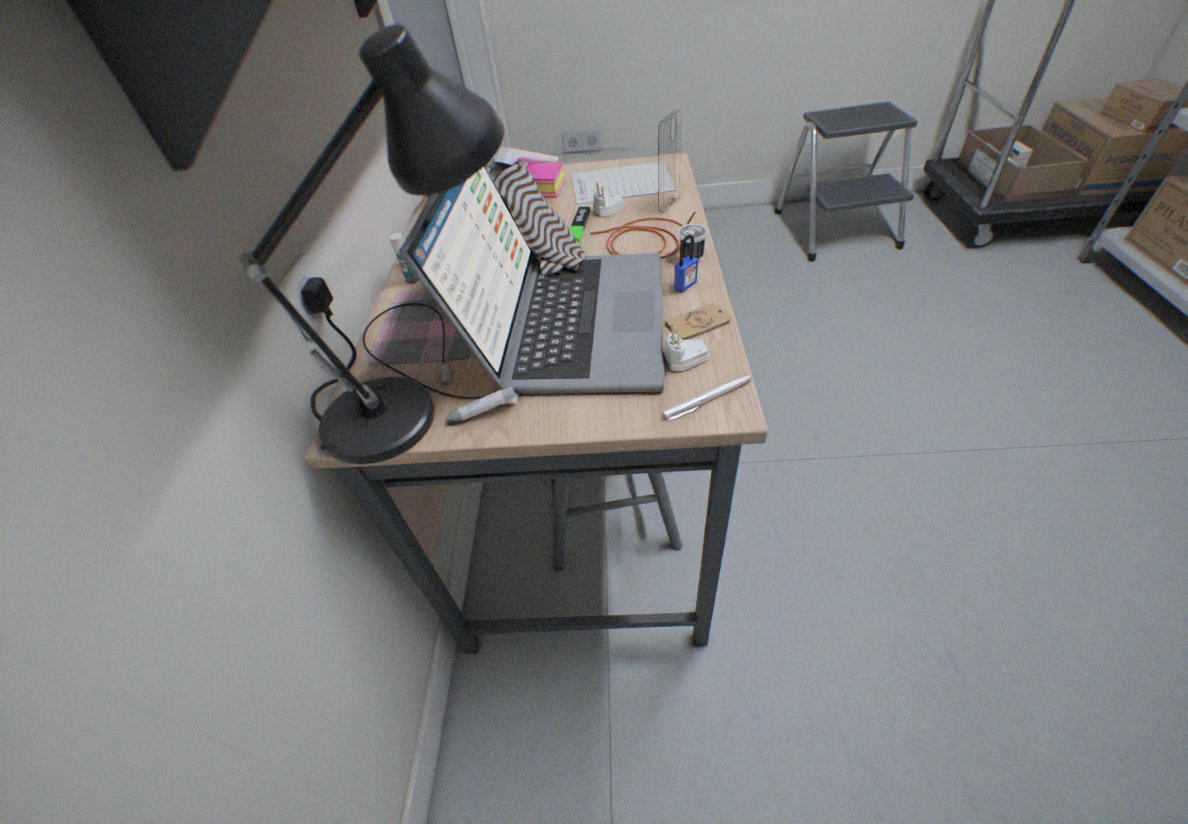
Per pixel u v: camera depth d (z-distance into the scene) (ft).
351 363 2.731
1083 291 6.333
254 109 2.238
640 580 4.408
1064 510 4.493
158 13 1.496
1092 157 6.477
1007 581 4.141
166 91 1.635
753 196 8.312
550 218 3.098
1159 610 3.904
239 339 2.068
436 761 3.642
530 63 7.075
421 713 3.542
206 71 1.597
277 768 2.135
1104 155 6.351
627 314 2.748
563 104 7.425
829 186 7.088
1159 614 3.886
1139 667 3.672
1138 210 6.612
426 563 3.231
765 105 7.434
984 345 5.877
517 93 7.328
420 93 1.750
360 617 2.841
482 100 1.911
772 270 7.170
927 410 5.338
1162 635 3.792
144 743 1.576
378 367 2.722
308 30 2.684
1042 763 3.364
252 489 2.090
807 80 7.216
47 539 1.349
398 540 2.938
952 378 5.594
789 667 3.866
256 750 2.026
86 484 1.454
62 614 1.373
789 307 6.615
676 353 2.446
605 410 2.384
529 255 3.111
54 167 1.421
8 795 1.234
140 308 1.650
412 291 3.157
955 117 7.543
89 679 1.430
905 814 3.256
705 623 3.725
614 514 4.851
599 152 7.882
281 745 2.166
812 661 3.879
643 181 3.845
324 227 2.721
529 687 3.930
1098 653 3.751
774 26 6.786
